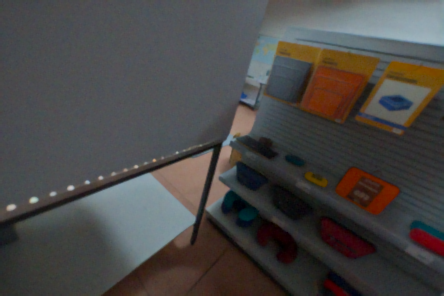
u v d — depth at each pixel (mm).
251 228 1333
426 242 678
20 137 300
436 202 807
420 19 2986
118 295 929
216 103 667
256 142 1153
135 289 967
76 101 336
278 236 1251
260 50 4809
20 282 724
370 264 922
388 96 705
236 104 779
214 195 1728
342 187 861
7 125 282
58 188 384
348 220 1054
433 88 624
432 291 868
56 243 874
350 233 902
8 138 290
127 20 337
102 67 342
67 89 318
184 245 1237
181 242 1250
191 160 2158
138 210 1137
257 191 1229
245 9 556
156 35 390
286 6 4192
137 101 428
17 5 237
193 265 1138
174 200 1275
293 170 994
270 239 1287
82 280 774
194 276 1085
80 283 764
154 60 413
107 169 451
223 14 501
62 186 388
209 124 696
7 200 326
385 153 881
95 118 375
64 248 863
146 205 1184
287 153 1176
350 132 953
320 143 1058
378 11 3271
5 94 266
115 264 853
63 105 324
